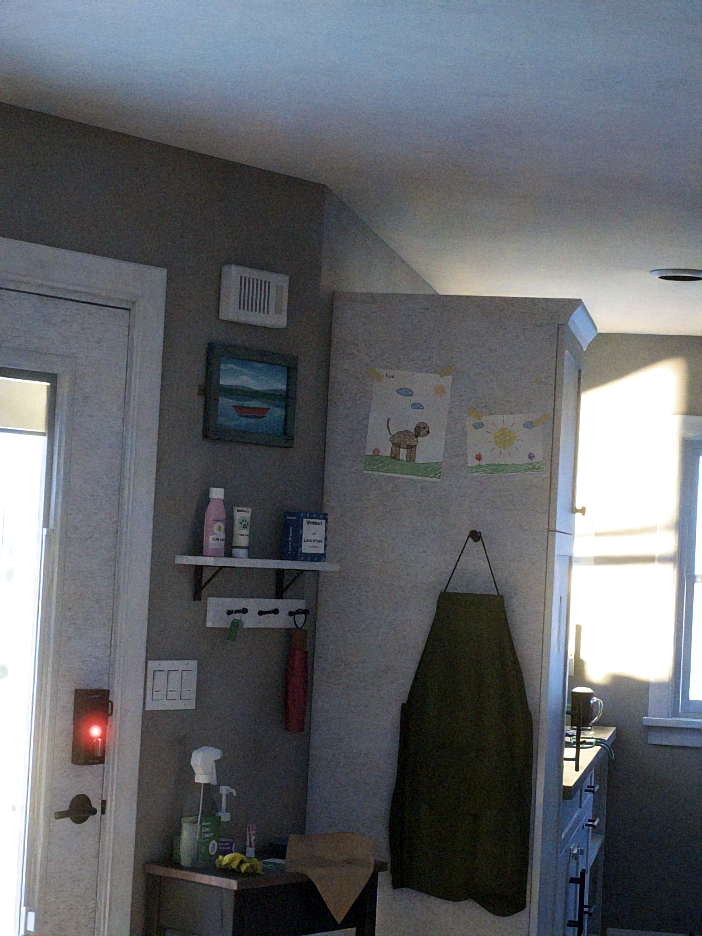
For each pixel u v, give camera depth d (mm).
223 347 5020
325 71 4076
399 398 5437
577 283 6938
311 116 4503
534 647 5348
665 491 8262
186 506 4967
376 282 6127
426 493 5414
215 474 5040
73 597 4701
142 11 3693
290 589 5249
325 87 4216
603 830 8208
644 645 8265
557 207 5485
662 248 6091
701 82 4008
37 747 4631
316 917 4890
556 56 3861
